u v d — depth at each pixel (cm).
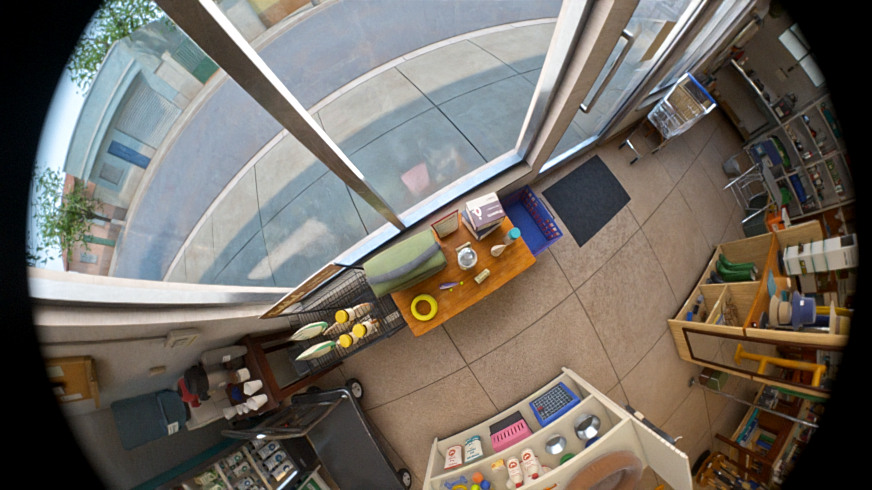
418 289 97.2
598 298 130.9
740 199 120.1
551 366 125.2
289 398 136.1
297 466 95.8
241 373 65.6
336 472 93.6
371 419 128.4
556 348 127.7
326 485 103.1
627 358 116.8
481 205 82.6
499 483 73.2
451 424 123.1
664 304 120.2
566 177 152.0
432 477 81.4
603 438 52.2
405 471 110.6
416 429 124.2
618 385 112.9
